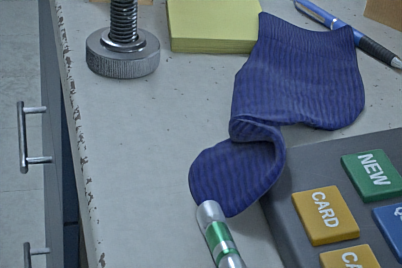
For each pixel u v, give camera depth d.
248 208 0.408
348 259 0.340
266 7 0.638
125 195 0.408
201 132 0.467
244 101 0.476
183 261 0.369
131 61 0.507
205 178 0.414
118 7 0.507
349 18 0.635
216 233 0.368
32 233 1.911
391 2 0.622
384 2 0.626
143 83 0.511
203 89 0.512
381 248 0.351
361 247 0.346
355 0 0.669
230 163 0.412
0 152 2.188
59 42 0.577
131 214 0.395
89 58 0.517
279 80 0.509
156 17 0.601
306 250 0.353
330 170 0.401
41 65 1.280
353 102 0.506
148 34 0.541
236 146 0.435
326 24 0.610
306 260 0.347
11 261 1.821
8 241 1.878
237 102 0.478
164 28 0.586
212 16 0.586
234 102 0.480
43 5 1.092
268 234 0.392
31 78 2.558
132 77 0.512
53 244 1.133
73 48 0.544
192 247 0.378
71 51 0.540
